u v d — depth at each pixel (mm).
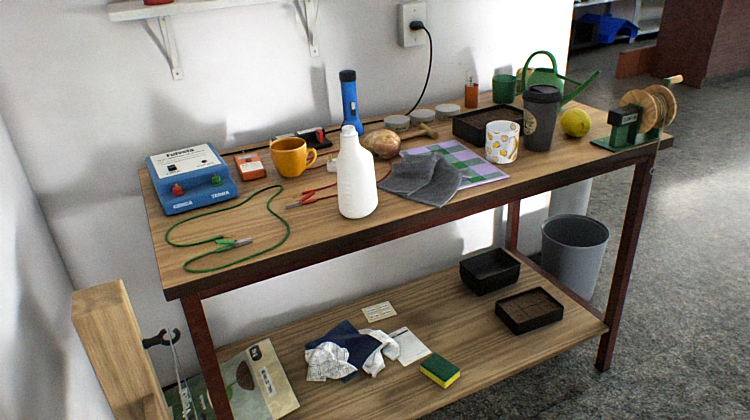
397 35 1608
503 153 1297
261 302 1811
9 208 1103
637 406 1694
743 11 4122
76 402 1186
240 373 1514
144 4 1185
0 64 1213
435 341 1719
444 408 1731
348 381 1594
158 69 1360
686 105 4017
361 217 1116
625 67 4629
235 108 1489
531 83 1598
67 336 1273
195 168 1232
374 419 1470
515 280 1944
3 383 813
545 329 1737
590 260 1995
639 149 1357
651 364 1840
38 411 929
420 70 1694
